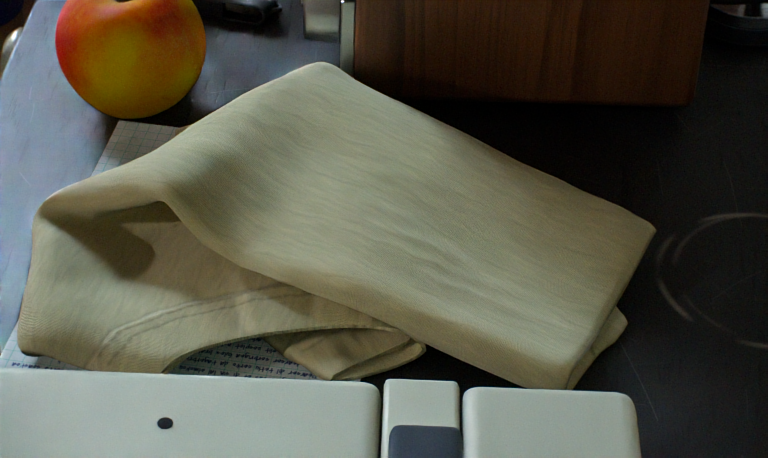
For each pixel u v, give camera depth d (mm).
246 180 680
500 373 637
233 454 535
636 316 677
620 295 676
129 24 732
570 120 776
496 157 715
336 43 820
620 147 761
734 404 641
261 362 652
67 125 766
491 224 689
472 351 636
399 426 477
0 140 756
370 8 746
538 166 750
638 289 689
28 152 750
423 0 743
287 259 658
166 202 662
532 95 770
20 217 716
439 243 675
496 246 683
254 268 660
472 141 721
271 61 807
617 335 664
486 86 768
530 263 680
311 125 710
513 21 748
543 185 706
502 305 656
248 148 689
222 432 542
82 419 545
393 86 769
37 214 686
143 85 741
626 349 662
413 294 645
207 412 549
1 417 545
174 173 667
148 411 549
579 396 558
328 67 748
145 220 697
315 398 555
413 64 762
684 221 723
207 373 647
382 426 548
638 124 775
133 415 547
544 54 758
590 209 699
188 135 695
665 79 764
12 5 1753
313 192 683
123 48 732
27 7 1833
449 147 712
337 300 649
